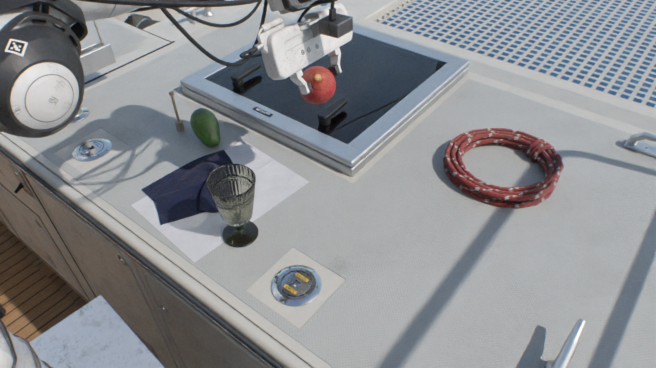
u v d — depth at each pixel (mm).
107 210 1046
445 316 843
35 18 463
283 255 947
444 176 1104
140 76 1449
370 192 1070
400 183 1090
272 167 1137
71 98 490
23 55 444
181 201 1053
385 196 1060
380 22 2349
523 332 818
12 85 442
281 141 1204
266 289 891
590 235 970
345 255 944
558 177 1050
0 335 564
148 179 1114
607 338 807
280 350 803
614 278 894
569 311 845
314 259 938
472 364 779
